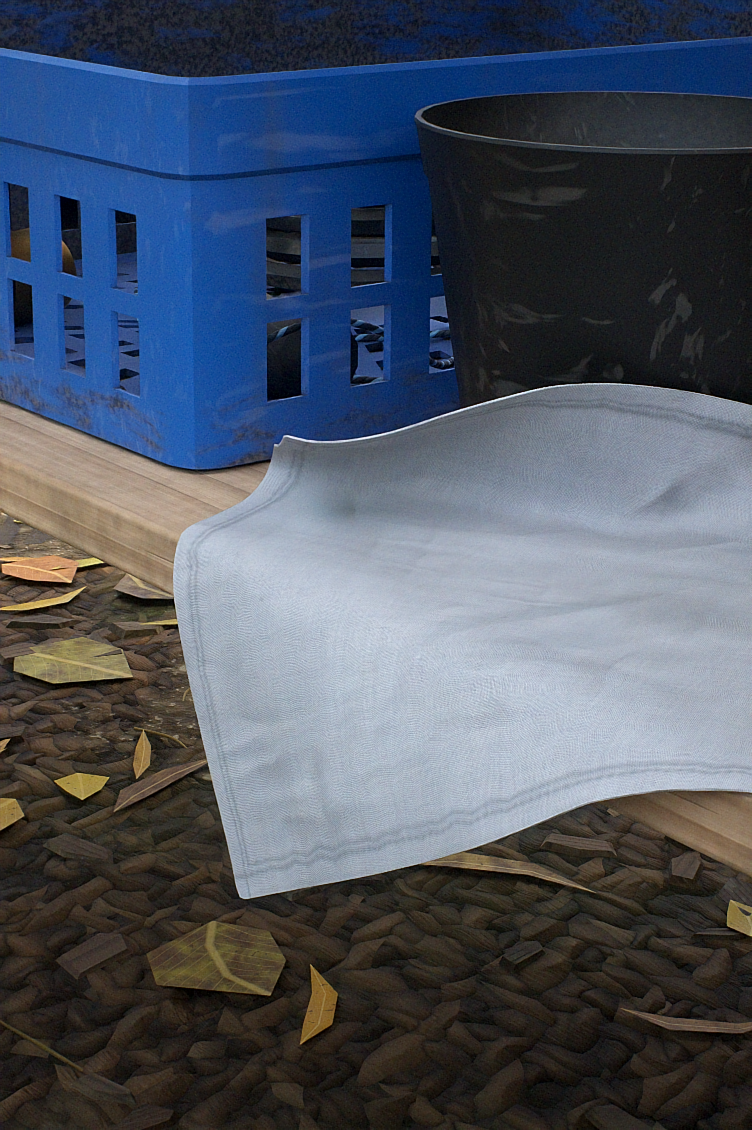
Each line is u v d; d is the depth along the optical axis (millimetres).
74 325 892
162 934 1045
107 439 739
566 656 551
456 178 646
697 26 1038
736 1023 968
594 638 564
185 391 702
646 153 611
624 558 628
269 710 609
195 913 1065
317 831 596
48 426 763
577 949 1035
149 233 697
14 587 1504
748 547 641
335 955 1027
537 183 624
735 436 652
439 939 1043
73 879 1097
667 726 514
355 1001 988
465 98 712
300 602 604
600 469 654
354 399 736
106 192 712
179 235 688
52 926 1051
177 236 688
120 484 699
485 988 1000
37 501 713
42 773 1217
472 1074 932
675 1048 953
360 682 577
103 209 715
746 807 486
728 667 546
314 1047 951
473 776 540
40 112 731
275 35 1038
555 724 527
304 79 691
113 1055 944
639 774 501
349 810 581
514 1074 932
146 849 1129
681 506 659
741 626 574
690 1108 909
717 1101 914
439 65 722
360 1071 933
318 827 595
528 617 579
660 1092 920
